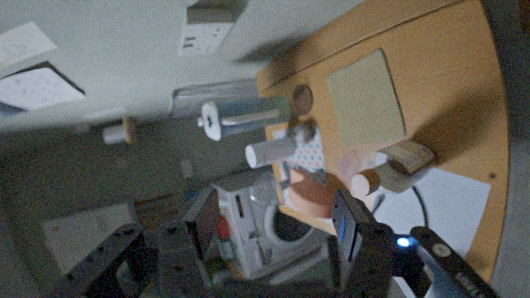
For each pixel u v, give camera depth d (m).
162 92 0.839
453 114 0.284
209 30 0.365
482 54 0.213
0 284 0.646
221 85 0.979
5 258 0.826
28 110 0.452
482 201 0.250
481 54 0.214
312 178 0.680
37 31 0.197
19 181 1.076
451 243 0.307
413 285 0.066
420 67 0.319
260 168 1.938
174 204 1.706
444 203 0.320
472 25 0.212
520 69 0.462
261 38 0.533
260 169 1.889
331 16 0.452
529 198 0.486
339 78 0.501
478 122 0.246
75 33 0.259
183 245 0.071
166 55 0.496
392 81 0.379
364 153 0.486
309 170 0.696
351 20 0.423
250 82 1.044
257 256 1.348
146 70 0.553
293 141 0.744
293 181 0.748
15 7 0.127
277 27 0.481
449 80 0.277
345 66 0.475
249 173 1.803
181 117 1.743
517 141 0.533
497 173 0.224
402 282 0.070
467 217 0.277
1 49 0.170
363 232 0.084
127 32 0.331
